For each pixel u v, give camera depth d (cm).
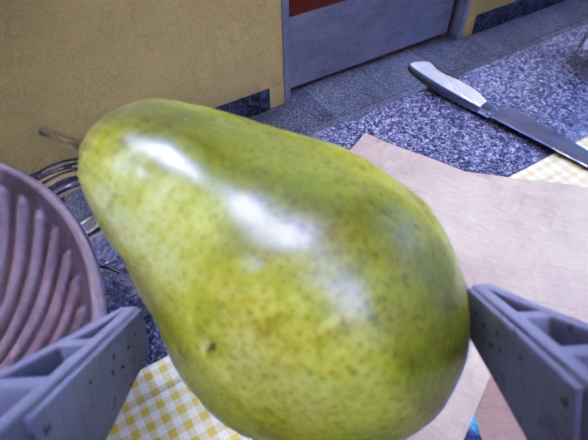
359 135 48.1
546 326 8.2
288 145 8.7
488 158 45.6
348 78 212.9
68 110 154.3
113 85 156.8
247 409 8.2
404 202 8.4
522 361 7.6
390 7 204.9
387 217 7.9
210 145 7.9
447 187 42.8
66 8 134.4
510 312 8.4
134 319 10.1
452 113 50.2
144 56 155.9
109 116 8.1
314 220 7.5
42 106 149.0
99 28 142.7
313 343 7.3
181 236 7.7
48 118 152.5
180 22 154.7
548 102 51.2
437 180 43.4
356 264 7.4
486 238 38.5
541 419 7.0
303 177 8.1
